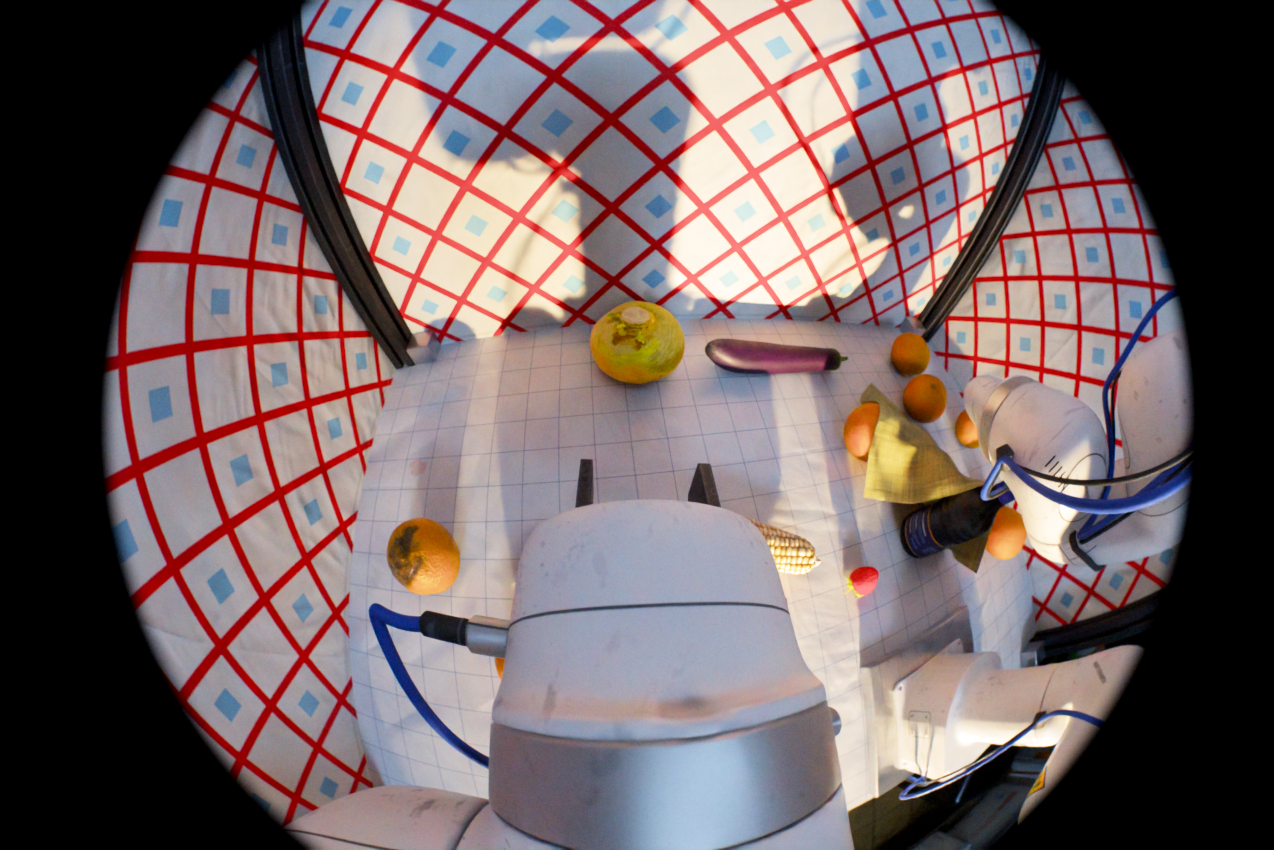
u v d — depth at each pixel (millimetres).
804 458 376
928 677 192
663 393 416
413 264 324
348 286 279
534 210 309
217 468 104
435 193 256
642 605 58
